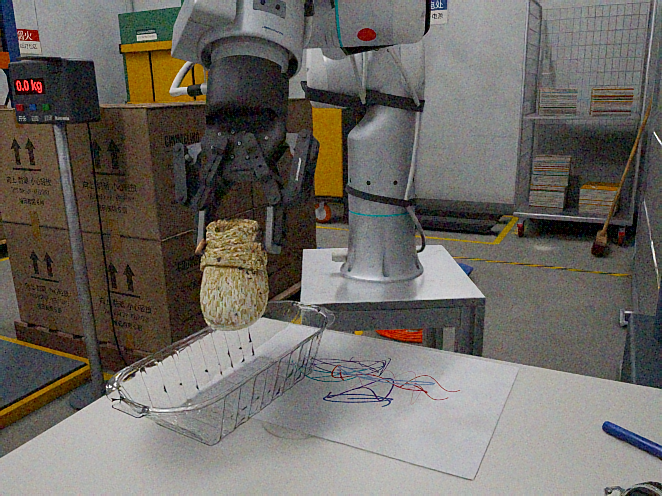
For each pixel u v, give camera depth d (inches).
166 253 81.92
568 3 172.07
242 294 17.91
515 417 21.16
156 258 81.89
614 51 169.91
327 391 23.27
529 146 180.02
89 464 19.03
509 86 185.83
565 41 172.22
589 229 174.62
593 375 87.28
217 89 19.40
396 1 23.02
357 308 37.06
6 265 152.40
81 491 17.73
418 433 20.28
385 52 37.04
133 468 18.79
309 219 120.01
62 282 92.93
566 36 174.64
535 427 20.50
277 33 19.42
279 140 19.45
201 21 19.03
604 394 22.53
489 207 198.86
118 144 79.61
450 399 22.43
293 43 19.98
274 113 19.78
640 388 22.89
